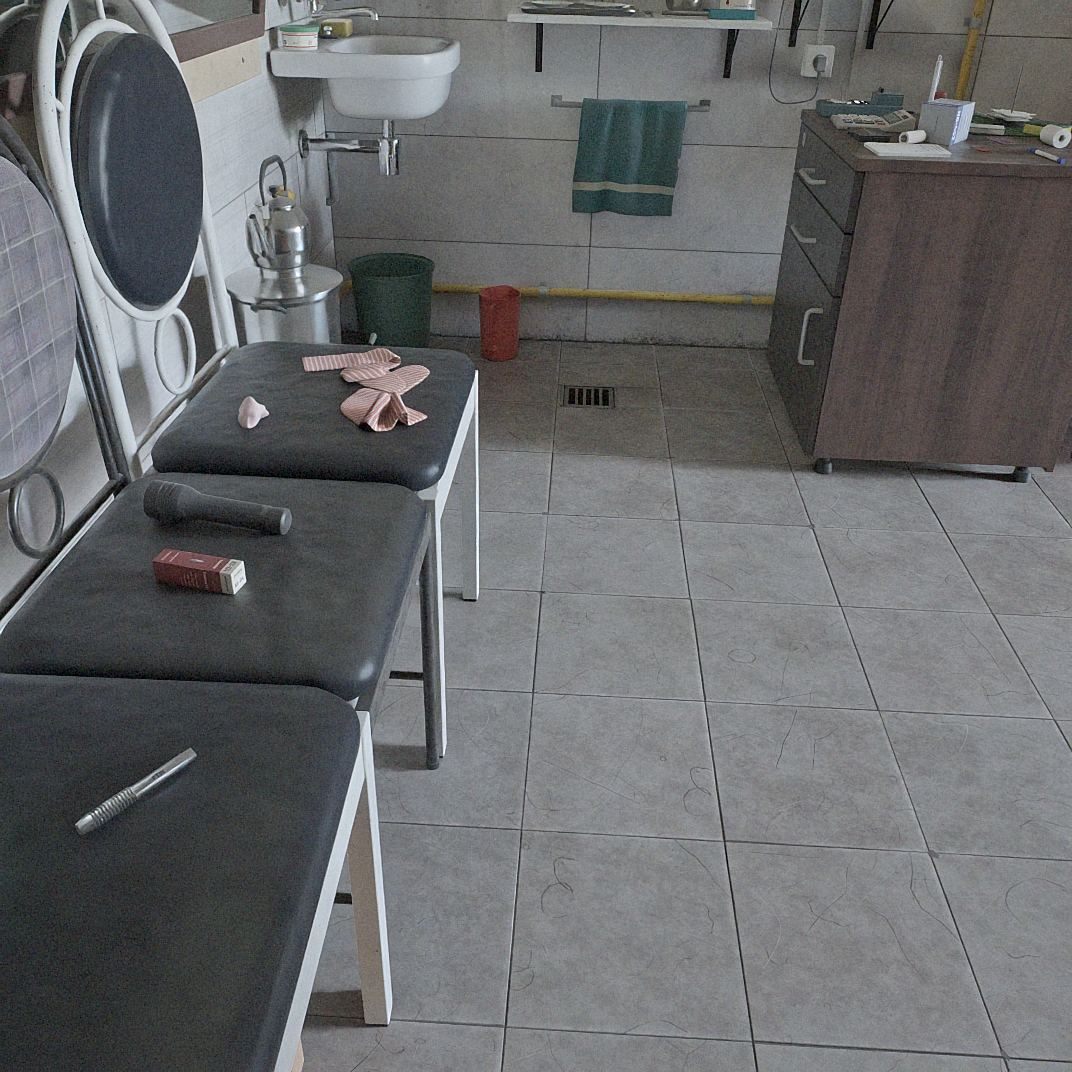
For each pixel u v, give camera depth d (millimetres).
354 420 1379
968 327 2140
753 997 1199
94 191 1177
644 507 2208
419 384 1500
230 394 1452
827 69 2624
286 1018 665
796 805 1464
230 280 1837
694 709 1639
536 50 2666
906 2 2570
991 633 1838
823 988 1211
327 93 2751
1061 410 2226
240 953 669
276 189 1770
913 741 1587
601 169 2742
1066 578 2004
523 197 2867
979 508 2240
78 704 876
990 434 2264
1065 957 1256
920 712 1647
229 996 642
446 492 1407
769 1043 1151
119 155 1203
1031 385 2200
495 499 2222
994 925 1294
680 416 2625
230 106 2052
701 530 2130
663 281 2971
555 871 1352
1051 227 2026
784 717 1628
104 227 1202
